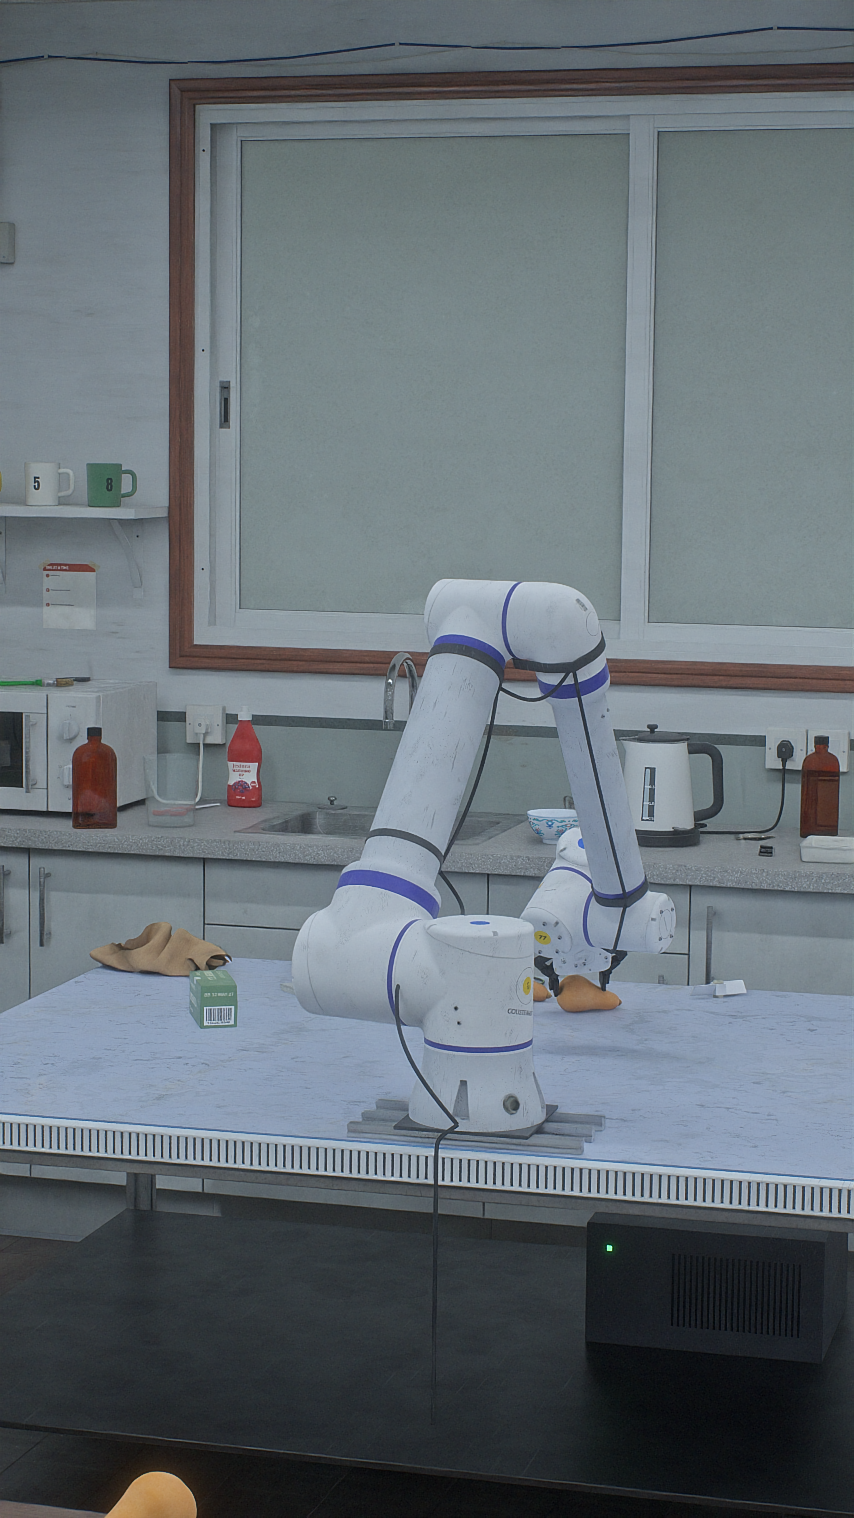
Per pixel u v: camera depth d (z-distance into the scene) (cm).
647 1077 458.5
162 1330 487.3
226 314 649.4
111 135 647.1
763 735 620.1
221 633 652.8
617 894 467.5
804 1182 396.8
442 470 640.2
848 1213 395.7
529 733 634.7
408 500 643.1
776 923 565.2
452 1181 410.6
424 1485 481.7
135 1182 562.7
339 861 585.2
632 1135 420.8
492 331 633.5
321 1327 489.9
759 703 619.6
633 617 627.1
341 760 647.8
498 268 631.6
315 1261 528.5
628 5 611.3
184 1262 526.9
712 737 623.3
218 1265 525.3
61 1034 485.8
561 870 482.4
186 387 646.9
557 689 445.0
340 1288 512.1
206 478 649.8
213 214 647.1
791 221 609.2
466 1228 597.3
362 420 644.1
